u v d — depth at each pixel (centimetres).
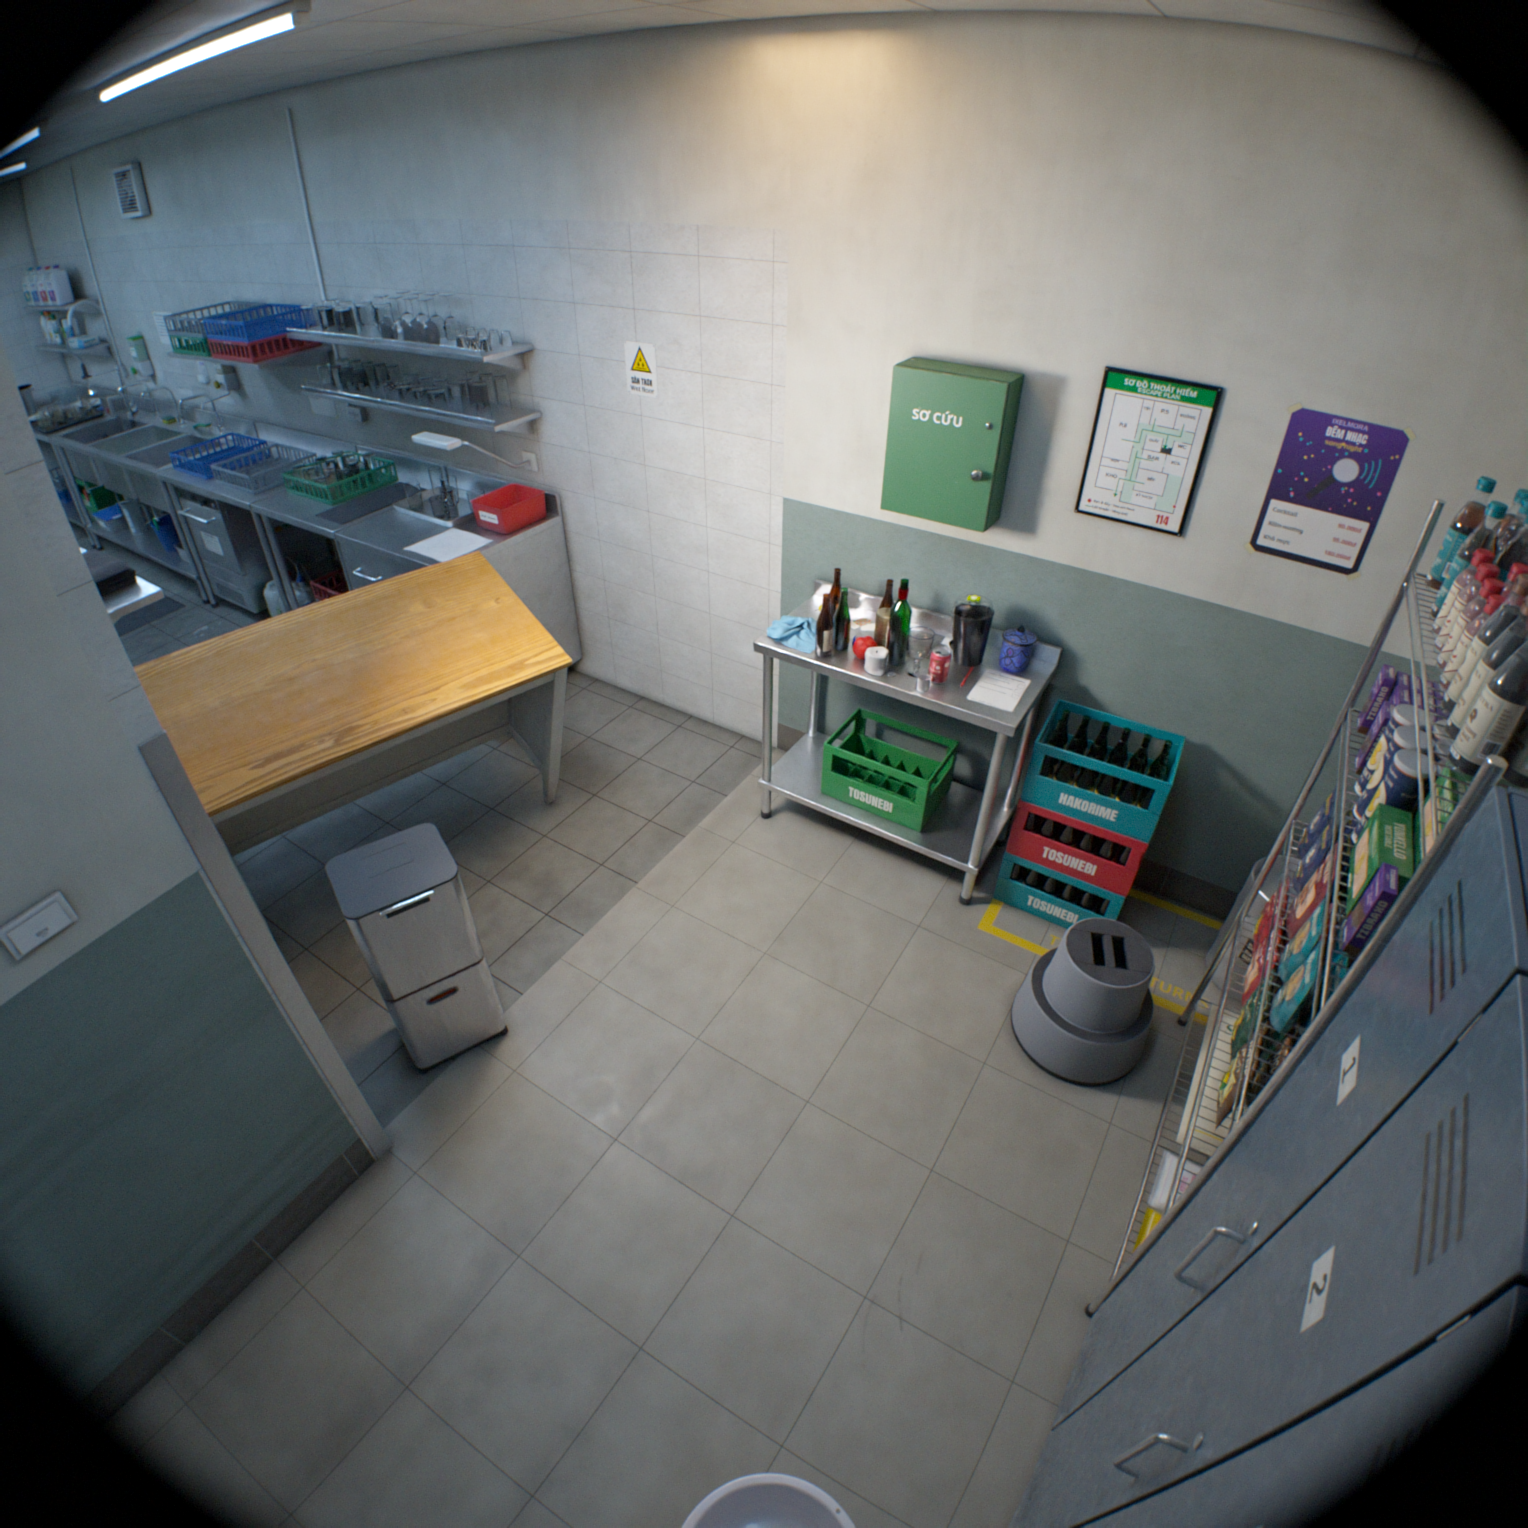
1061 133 201.7
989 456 244.6
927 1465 168.7
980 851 289.6
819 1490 155.3
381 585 282.9
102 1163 149.8
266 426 470.9
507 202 304.1
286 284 399.2
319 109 327.0
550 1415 176.2
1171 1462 88.1
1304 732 249.1
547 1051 255.7
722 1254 208.1
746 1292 200.5
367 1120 216.4
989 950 289.1
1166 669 264.0
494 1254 206.1
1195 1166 206.6
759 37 226.4
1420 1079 74.5
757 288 271.1
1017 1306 196.9
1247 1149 124.6
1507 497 188.2
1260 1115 131.4
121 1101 150.7
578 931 294.3
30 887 125.3
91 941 137.4
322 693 250.6
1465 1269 50.7
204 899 155.6
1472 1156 57.9
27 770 120.1
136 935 144.9
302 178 353.9
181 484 425.9
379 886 211.2
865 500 291.3
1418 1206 63.1
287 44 207.1
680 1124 237.3
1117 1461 96.3
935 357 252.3
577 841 331.0
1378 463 201.9
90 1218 149.6
